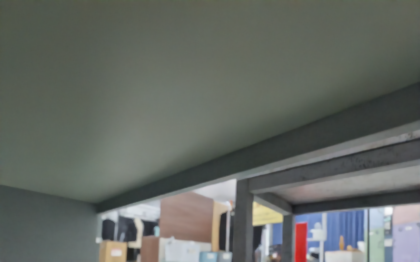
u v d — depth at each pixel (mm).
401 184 516
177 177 546
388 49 212
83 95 292
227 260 3592
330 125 308
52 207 819
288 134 350
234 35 205
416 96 247
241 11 185
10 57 238
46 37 214
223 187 5577
